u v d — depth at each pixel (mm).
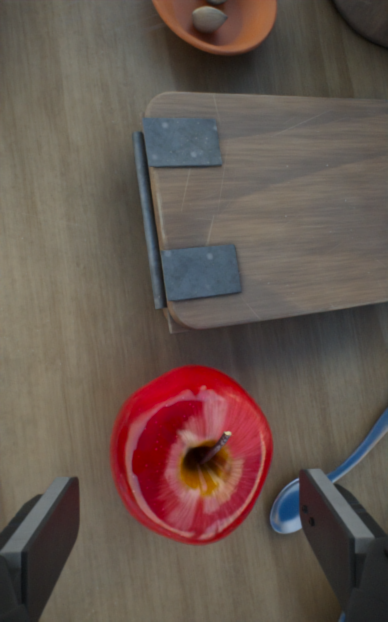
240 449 137
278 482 213
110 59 210
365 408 234
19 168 191
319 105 198
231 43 227
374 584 68
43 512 93
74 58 204
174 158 171
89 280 195
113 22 213
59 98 200
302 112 195
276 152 188
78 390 188
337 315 235
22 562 79
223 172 179
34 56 199
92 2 210
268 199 184
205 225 174
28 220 190
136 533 189
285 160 189
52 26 203
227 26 229
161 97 174
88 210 198
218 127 180
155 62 218
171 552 193
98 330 194
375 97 261
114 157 205
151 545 191
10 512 175
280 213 185
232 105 184
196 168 175
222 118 182
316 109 198
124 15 215
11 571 78
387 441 236
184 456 137
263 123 188
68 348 189
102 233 199
